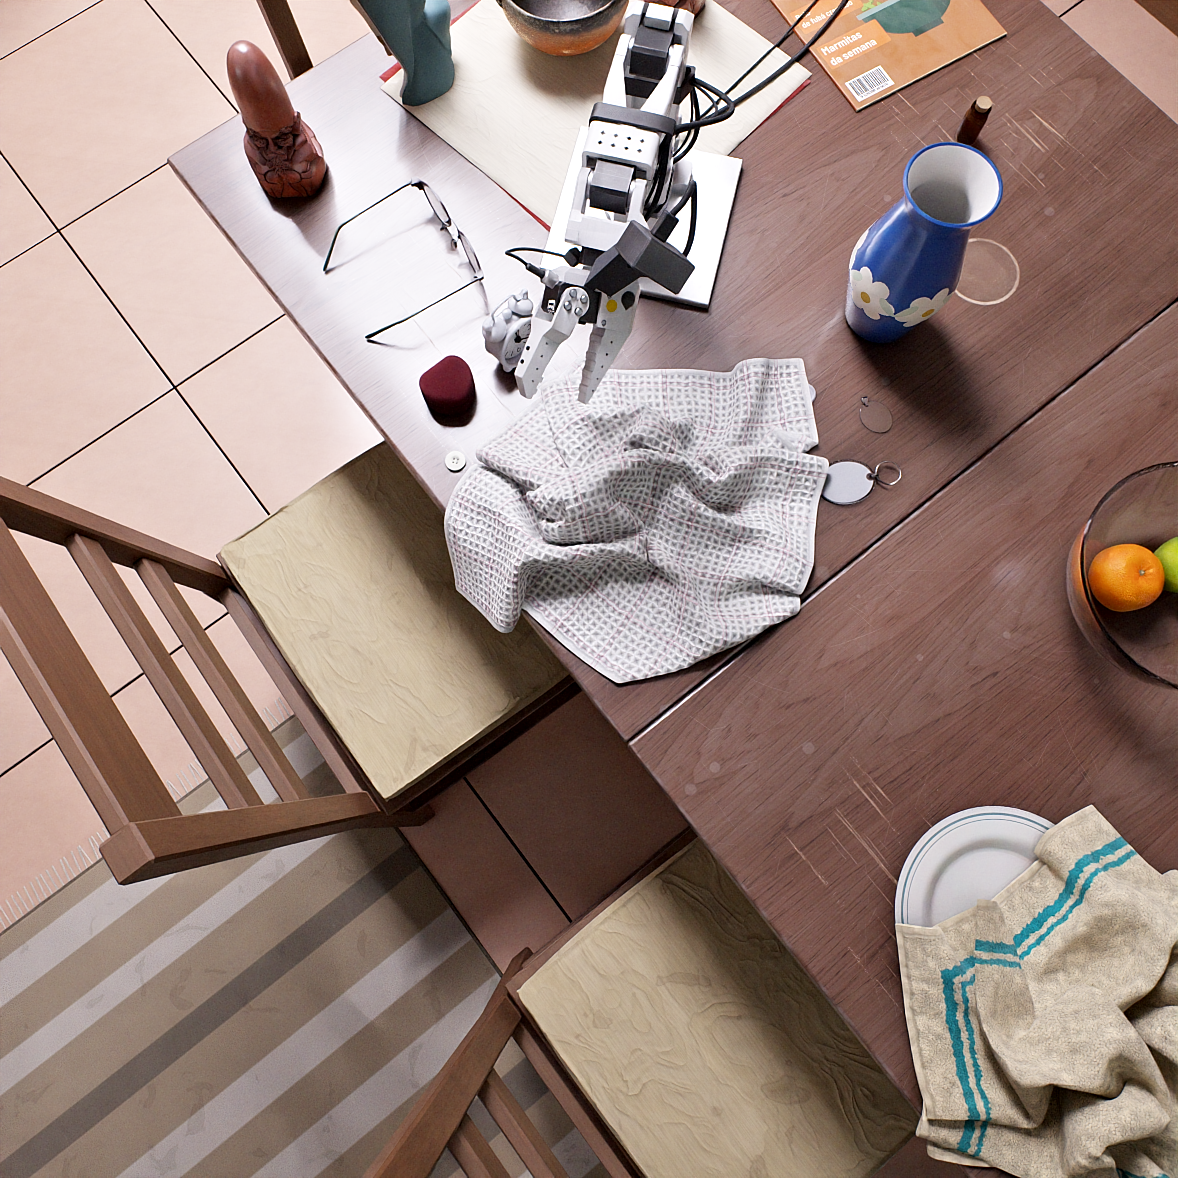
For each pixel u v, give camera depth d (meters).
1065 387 0.948
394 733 1.149
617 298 0.712
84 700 0.736
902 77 1.033
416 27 0.971
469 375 0.911
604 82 1.034
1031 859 0.826
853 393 0.944
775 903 0.824
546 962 1.097
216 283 1.825
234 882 1.546
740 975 1.083
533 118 1.022
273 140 0.940
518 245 0.985
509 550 0.865
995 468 0.924
